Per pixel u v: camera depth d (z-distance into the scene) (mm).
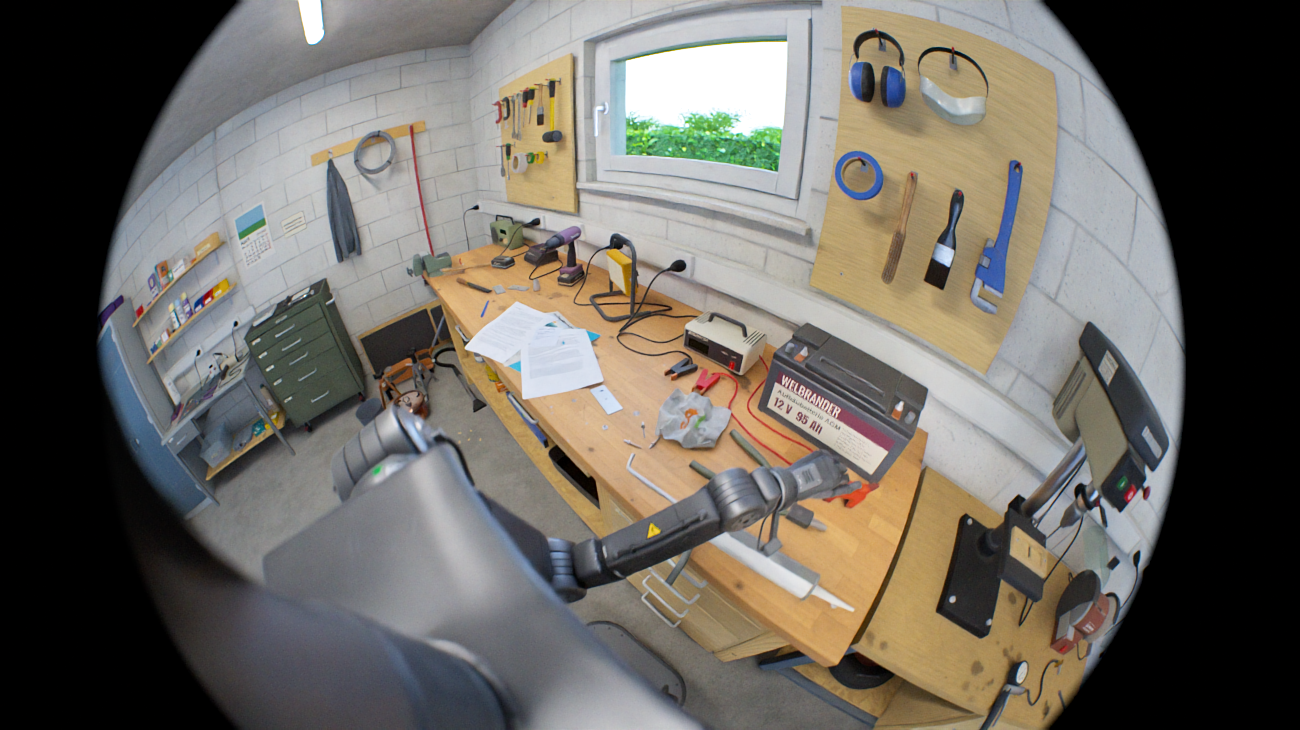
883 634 403
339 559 104
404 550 119
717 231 999
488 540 131
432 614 98
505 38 1224
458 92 1728
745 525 395
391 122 1514
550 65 1080
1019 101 174
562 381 879
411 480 151
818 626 386
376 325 2195
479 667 83
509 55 1279
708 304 1165
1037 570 219
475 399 2049
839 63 469
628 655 806
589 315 1164
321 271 1658
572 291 1325
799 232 765
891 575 507
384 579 104
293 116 894
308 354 1501
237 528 885
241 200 872
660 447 709
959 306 519
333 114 1141
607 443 717
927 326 602
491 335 1052
